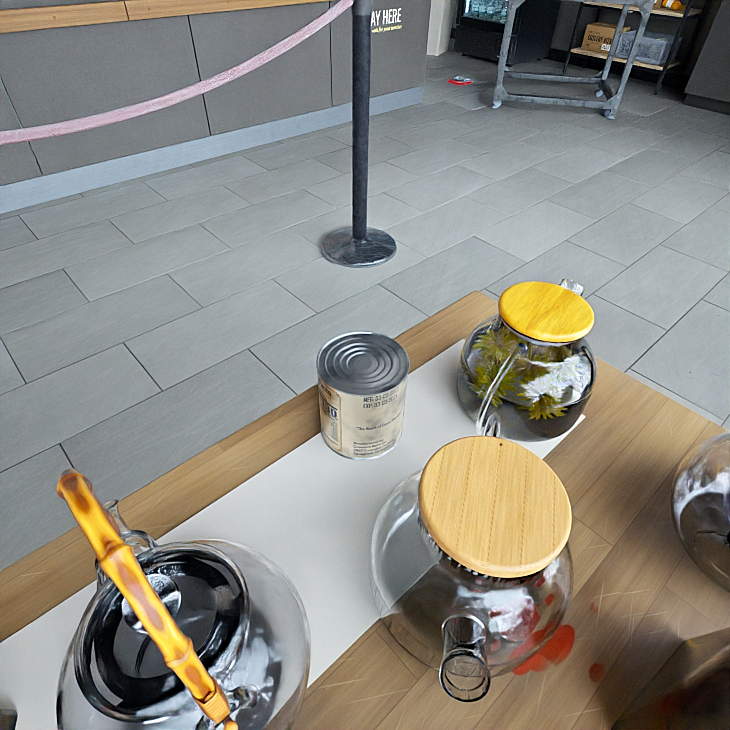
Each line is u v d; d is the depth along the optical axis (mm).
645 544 402
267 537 396
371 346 439
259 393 1529
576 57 4804
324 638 343
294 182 2679
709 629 355
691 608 366
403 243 2225
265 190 2596
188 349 1669
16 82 2121
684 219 2466
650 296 1965
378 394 394
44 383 1538
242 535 397
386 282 1993
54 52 2154
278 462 450
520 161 2978
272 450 462
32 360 1612
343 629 348
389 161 2929
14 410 1455
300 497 424
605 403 516
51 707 310
